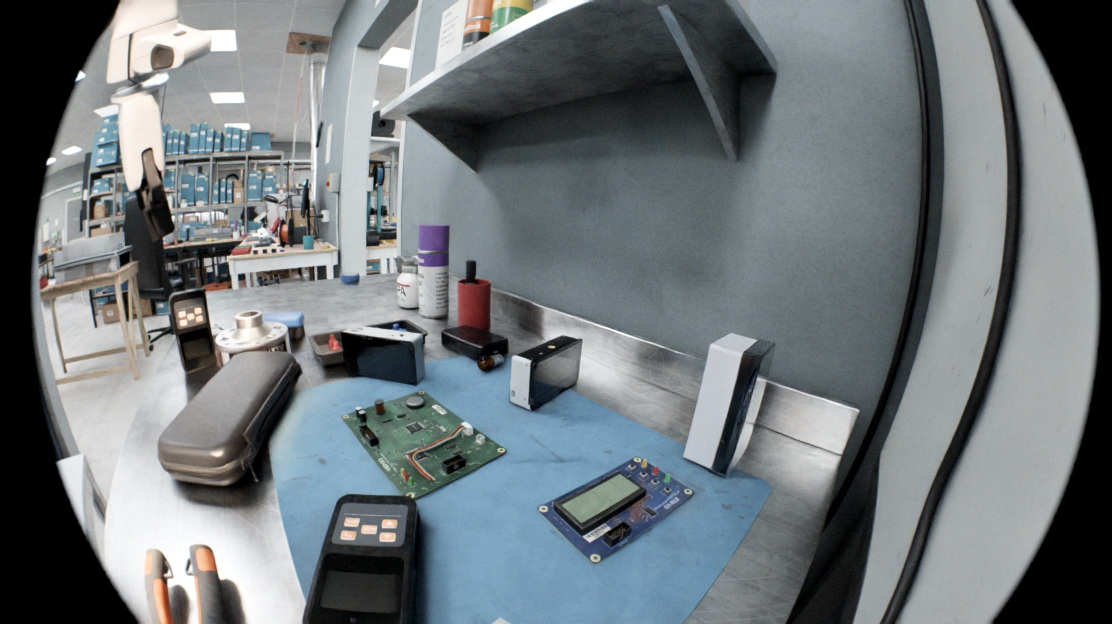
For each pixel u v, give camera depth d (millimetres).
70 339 1352
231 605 111
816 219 339
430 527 229
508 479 295
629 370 532
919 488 134
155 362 1703
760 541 223
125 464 157
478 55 380
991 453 68
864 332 312
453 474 288
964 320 139
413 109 613
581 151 571
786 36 316
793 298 370
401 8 1363
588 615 170
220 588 108
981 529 52
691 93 421
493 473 301
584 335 590
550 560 213
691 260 460
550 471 310
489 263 797
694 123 427
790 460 323
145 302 2443
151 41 117
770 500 268
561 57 385
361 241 2075
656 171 479
